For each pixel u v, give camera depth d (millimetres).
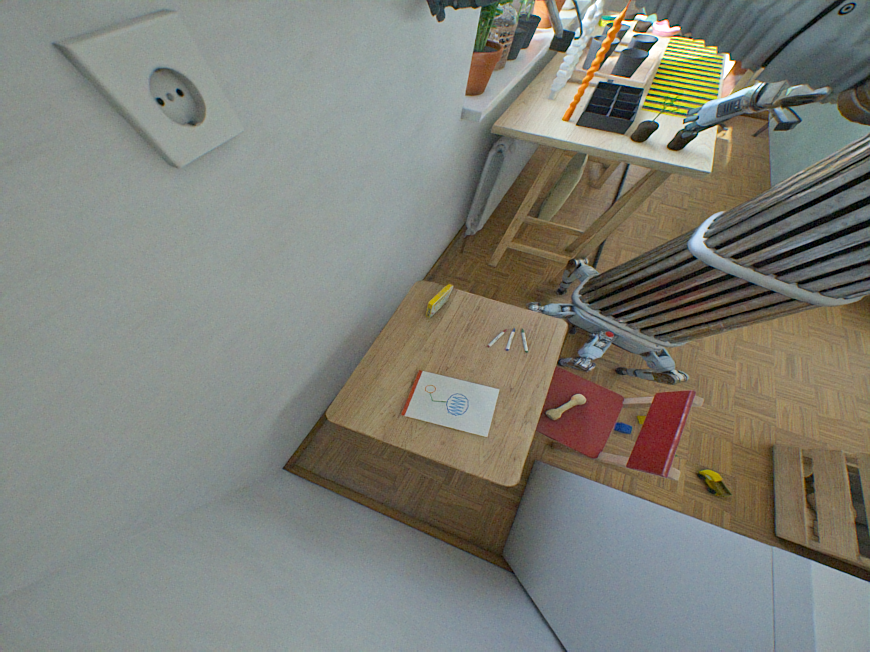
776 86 516
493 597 659
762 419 1139
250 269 355
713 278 687
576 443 827
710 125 638
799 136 1661
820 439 1107
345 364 959
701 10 265
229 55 219
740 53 272
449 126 667
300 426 883
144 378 304
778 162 1705
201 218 267
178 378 346
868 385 1222
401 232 760
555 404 880
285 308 469
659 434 668
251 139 269
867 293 563
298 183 350
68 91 162
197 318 324
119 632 300
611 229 1096
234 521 567
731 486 1020
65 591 320
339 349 821
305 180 357
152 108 188
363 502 909
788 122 553
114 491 352
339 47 300
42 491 272
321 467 1016
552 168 989
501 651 493
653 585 468
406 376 715
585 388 908
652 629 437
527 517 892
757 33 251
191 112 215
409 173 611
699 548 439
